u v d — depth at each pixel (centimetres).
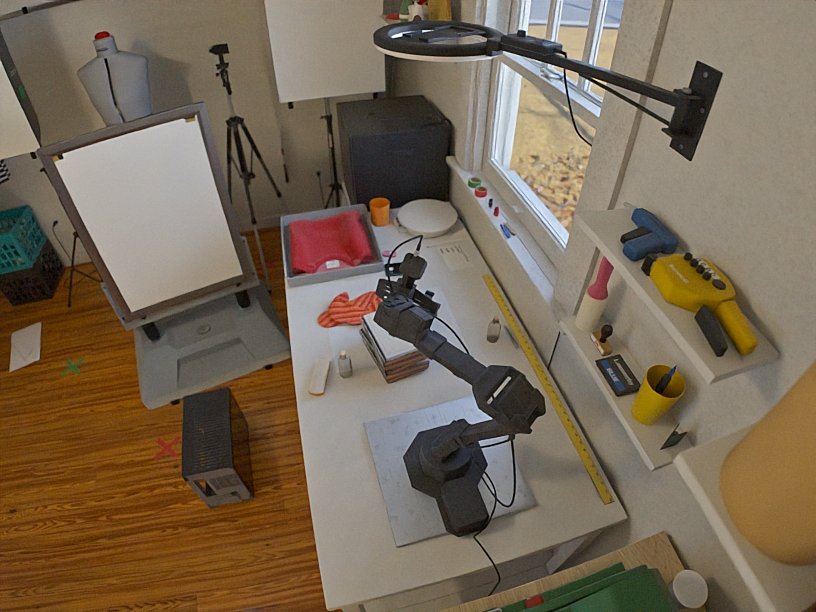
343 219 185.9
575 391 128.3
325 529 104.2
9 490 175.9
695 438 82.2
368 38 186.5
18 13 178.5
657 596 64.0
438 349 86.8
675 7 65.1
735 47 56.7
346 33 182.5
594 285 97.0
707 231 71.5
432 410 127.4
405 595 144.0
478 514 101.1
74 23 197.0
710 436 78.0
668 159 76.8
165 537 168.9
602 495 109.9
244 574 161.2
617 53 80.0
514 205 156.7
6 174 219.1
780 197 56.2
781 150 54.2
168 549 165.6
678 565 86.1
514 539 103.0
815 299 53.6
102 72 183.8
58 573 153.4
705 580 81.9
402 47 86.0
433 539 103.1
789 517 34.1
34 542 160.9
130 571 157.6
